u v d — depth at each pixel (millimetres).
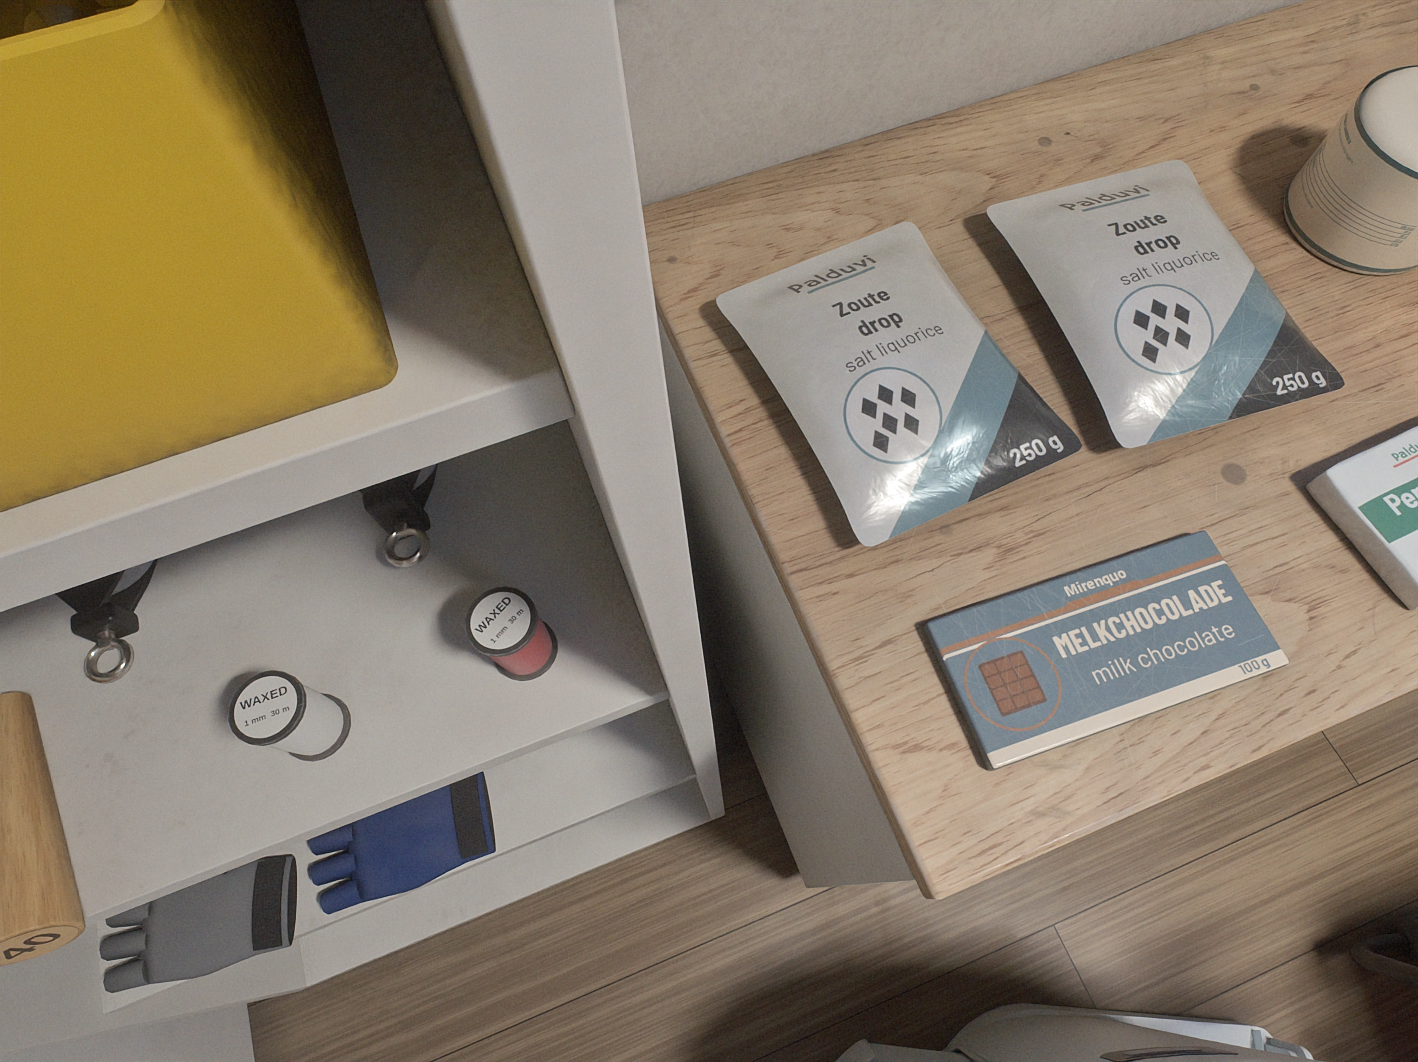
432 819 683
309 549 456
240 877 671
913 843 377
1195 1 568
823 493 450
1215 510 440
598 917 1050
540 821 699
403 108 193
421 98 194
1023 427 434
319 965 957
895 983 1012
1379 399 465
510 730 412
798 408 445
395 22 206
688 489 703
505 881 989
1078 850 1067
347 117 192
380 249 176
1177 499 443
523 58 92
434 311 169
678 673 350
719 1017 1002
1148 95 567
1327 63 575
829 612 423
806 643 442
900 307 452
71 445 143
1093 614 408
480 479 471
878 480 422
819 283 471
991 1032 881
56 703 424
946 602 423
